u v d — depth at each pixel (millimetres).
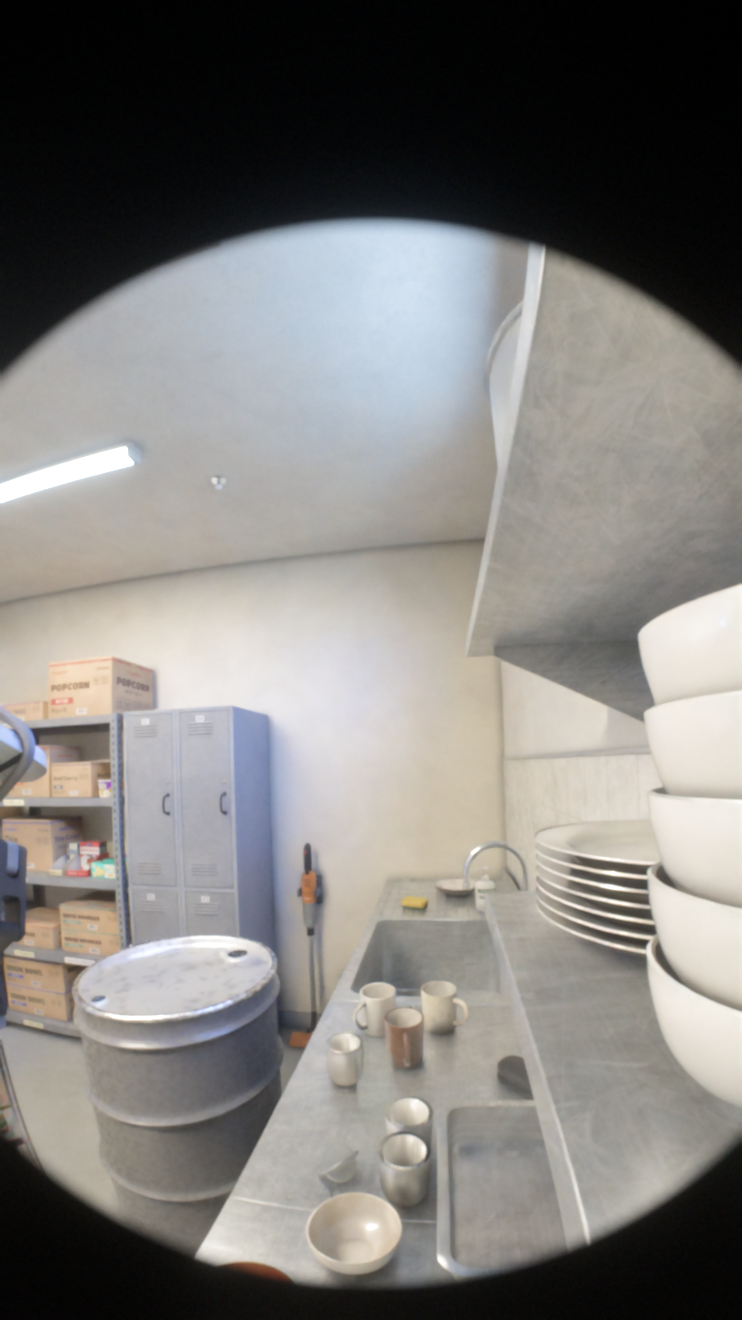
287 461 1746
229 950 1642
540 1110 185
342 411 1483
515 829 2079
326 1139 698
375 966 1679
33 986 2401
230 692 2660
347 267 943
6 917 249
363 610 2553
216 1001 1261
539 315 160
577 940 337
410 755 2499
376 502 2078
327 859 2557
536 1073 198
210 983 1375
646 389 197
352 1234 501
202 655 2691
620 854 352
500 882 2313
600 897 289
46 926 2384
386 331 1157
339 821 2551
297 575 2614
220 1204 1146
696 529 337
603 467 265
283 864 2594
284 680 2613
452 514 2199
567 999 251
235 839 2160
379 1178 613
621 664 691
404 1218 538
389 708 2521
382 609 2537
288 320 1103
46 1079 1959
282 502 2043
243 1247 478
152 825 2226
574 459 259
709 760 136
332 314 1092
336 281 986
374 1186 598
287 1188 594
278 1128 723
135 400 1341
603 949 316
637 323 156
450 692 2474
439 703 2481
